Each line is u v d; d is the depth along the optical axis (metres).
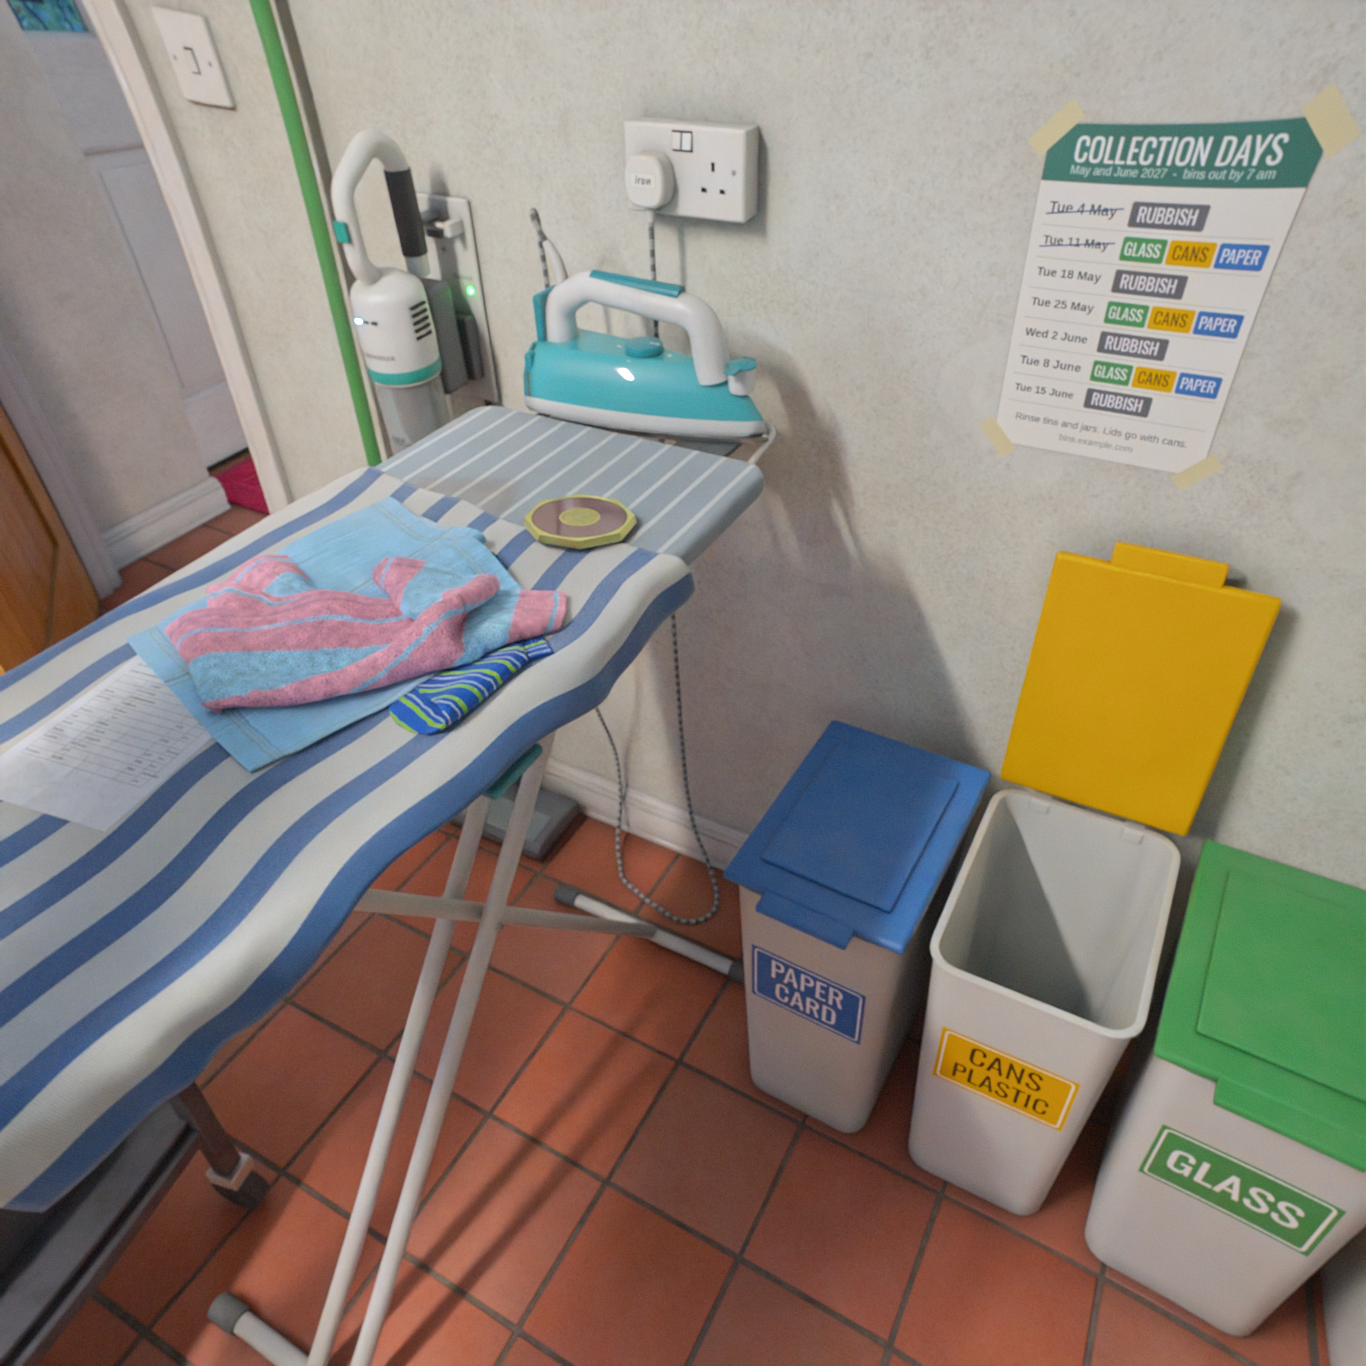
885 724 1.413
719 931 1.666
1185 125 0.873
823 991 1.205
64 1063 0.520
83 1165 0.528
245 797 0.671
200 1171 1.385
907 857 1.159
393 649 0.729
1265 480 0.995
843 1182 1.344
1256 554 1.038
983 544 1.182
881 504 1.218
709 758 1.643
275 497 1.799
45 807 0.669
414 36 1.181
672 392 1.083
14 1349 1.064
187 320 2.859
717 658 1.503
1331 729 1.104
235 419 3.078
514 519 0.958
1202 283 0.927
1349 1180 0.953
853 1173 1.353
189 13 1.325
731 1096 1.443
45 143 2.256
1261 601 1.021
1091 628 1.120
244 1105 1.456
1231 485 1.012
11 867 0.630
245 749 0.705
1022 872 1.330
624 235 1.187
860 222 1.046
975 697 1.311
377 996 1.591
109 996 0.553
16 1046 0.533
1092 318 0.987
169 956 0.573
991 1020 1.084
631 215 1.169
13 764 0.703
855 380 1.145
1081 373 1.020
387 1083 1.475
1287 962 1.036
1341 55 0.820
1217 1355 1.196
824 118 1.007
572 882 1.758
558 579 0.872
